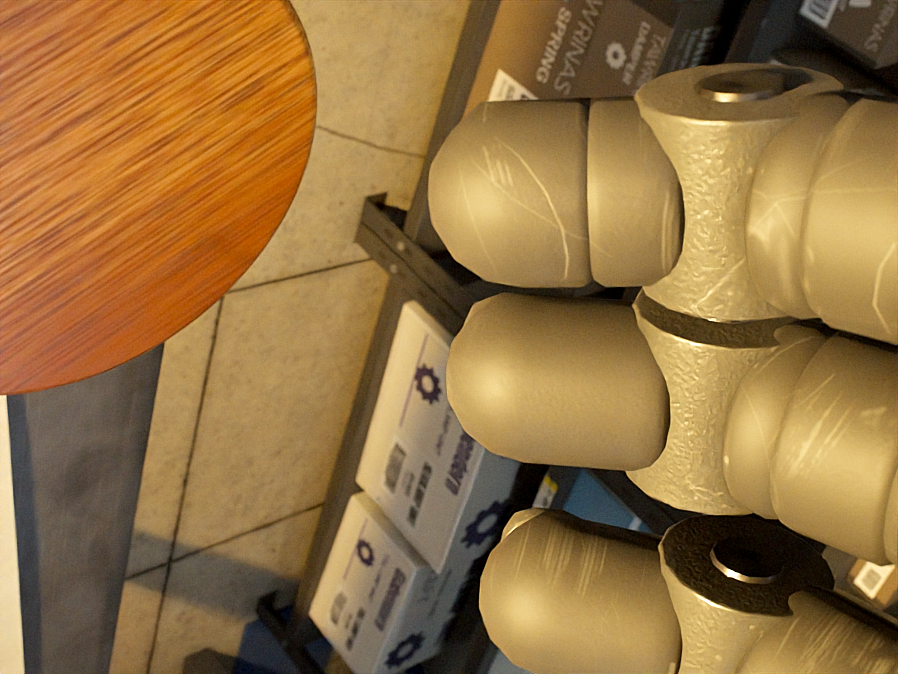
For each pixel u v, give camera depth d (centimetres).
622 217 8.9
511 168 9.0
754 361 10.1
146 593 219.2
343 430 228.0
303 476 228.8
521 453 10.9
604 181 8.9
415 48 178.5
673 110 8.8
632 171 8.9
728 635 10.5
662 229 9.0
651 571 11.0
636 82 150.8
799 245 8.4
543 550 11.1
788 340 10.1
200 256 25.2
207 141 23.5
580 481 175.1
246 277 185.2
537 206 9.0
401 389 200.2
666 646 10.8
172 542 214.8
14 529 46.0
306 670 237.5
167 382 188.2
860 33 130.8
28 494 45.6
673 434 10.5
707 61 153.8
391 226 188.2
